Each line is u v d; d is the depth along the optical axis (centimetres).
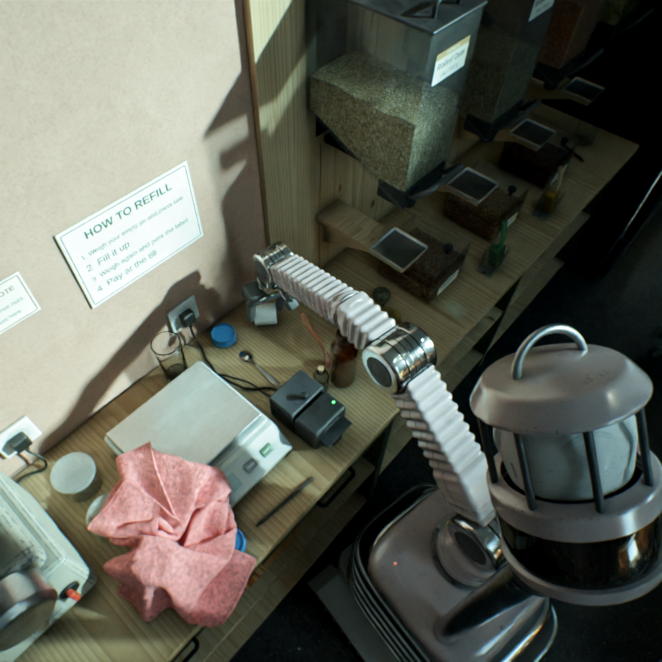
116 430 123.1
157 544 104.2
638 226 252.3
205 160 115.4
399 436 219.8
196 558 105.8
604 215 259.7
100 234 104.5
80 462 127.3
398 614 118.7
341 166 153.6
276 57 111.3
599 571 48.2
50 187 91.7
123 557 105.7
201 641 147.8
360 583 149.5
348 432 133.4
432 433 99.2
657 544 48.8
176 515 111.9
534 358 52.1
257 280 130.6
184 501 112.2
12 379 108.8
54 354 113.6
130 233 110.2
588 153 219.3
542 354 52.5
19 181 87.0
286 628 187.1
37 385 114.9
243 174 127.2
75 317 112.3
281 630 186.7
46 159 88.3
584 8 144.9
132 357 133.9
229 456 122.0
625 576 48.5
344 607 177.3
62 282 104.7
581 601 49.8
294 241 157.0
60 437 130.1
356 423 134.9
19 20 74.2
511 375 50.9
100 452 128.8
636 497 47.5
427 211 196.5
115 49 86.8
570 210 198.6
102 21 82.8
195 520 111.9
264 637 185.3
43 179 89.9
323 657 182.3
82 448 129.3
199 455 120.0
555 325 50.4
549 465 47.9
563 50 153.1
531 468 49.4
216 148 115.9
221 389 130.0
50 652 104.6
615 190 248.6
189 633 107.1
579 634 188.2
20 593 86.3
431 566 121.2
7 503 101.3
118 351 128.6
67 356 116.8
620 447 47.2
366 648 170.5
